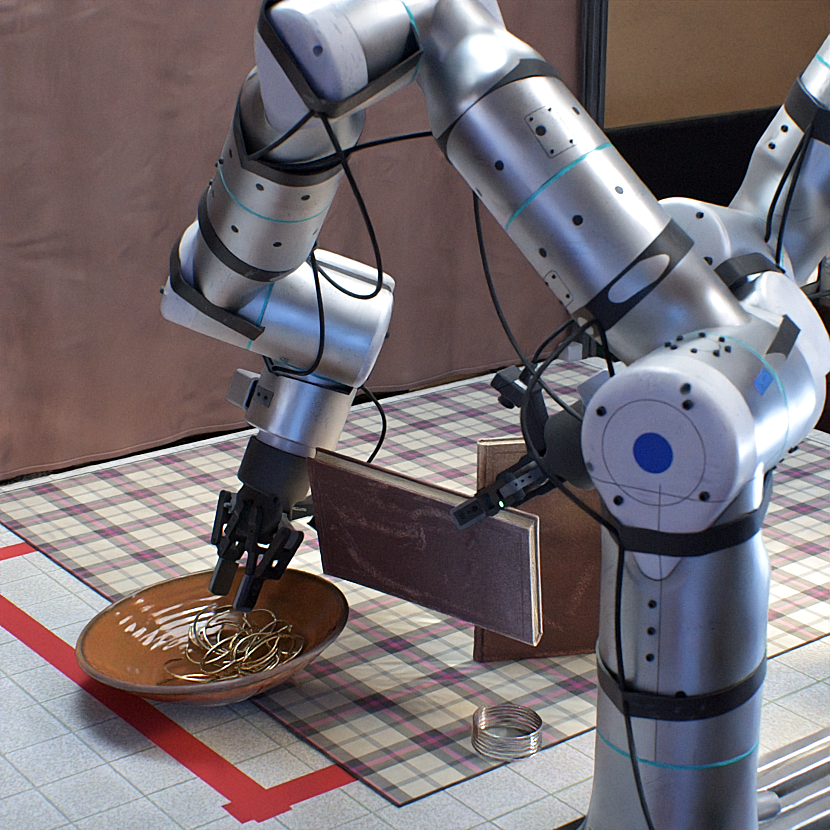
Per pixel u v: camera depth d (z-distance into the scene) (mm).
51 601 1932
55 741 1631
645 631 1237
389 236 2593
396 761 1593
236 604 1752
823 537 2104
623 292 1258
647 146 3227
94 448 2365
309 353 1628
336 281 1634
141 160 2290
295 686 1734
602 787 1310
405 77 1323
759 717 1288
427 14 1310
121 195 2286
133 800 1531
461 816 1505
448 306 2697
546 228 1274
